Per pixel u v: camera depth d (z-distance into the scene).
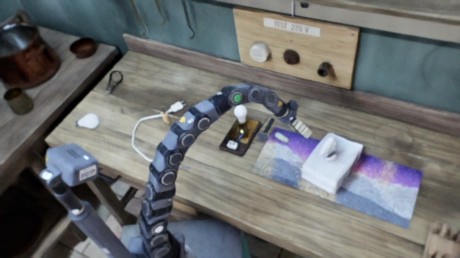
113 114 1.668
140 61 1.863
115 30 1.893
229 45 1.594
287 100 1.579
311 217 1.255
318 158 1.290
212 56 1.674
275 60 1.499
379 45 1.265
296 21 1.317
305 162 1.288
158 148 1.010
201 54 1.693
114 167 1.491
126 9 1.735
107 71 1.988
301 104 1.556
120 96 1.731
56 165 0.850
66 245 2.283
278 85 1.604
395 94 1.382
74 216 0.948
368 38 1.265
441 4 0.951
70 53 1.977
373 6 0.986
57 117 1.792
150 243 1.117
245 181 1.372
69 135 1.628
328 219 1.244
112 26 1.881
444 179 1.275
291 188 1.330
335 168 1.258
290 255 1.697
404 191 1.265
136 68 1.835
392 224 1.206
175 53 1.771
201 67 1.757
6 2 2.053
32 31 1.890
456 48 1.155
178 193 1.380
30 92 1.831
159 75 1.782
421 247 1.154
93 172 0.865
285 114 1.124
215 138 1.510
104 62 1.918
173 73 1.777
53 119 1.744
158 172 0.998
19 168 1.694
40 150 1.762
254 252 2.093
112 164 1.502
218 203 1.333
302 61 1.438
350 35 1.259
